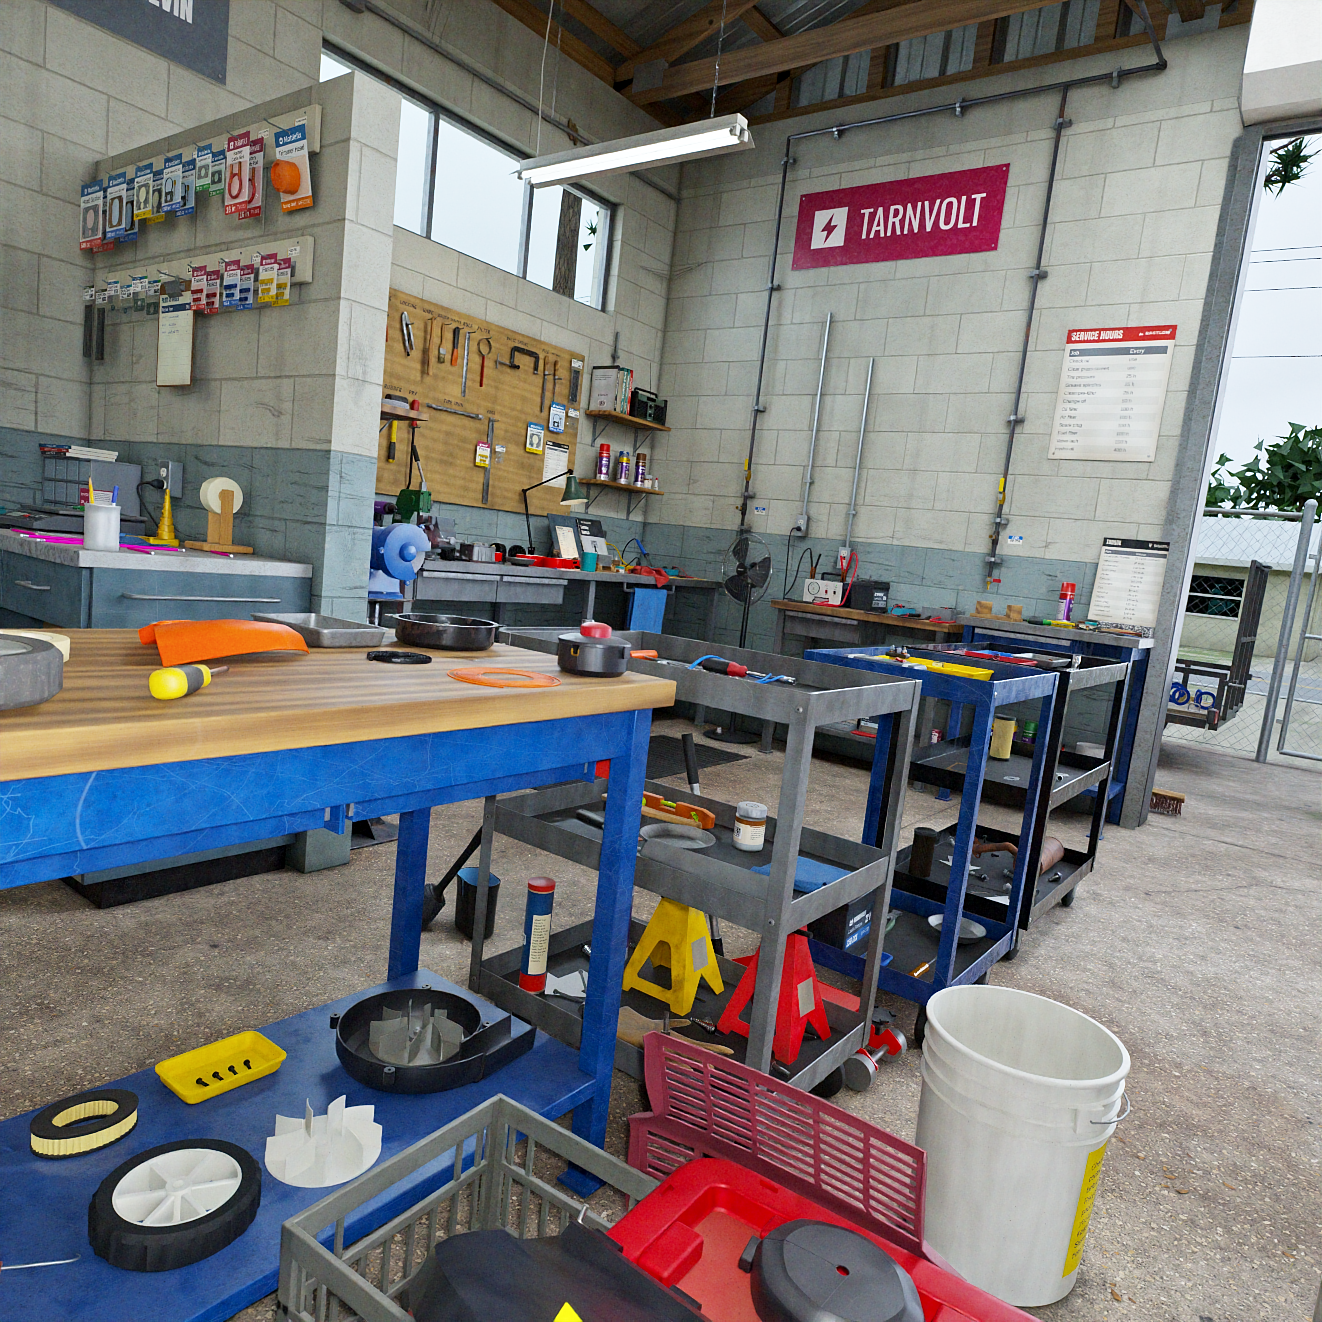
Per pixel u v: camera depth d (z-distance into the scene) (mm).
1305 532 6634
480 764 1194
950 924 2013
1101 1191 1675
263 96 3767
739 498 5706
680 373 5932
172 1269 1036
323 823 1083
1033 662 2958
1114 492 4453
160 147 3063
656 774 4384
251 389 2793
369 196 2530
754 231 5571
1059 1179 1349
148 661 1116
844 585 5090
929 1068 1471
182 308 2893
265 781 957
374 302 2595
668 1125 1130
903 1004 2321
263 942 2269
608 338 5600
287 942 2283
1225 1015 2466
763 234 5535
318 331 2579
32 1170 1162
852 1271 857
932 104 4901
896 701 1695
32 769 754
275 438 2726
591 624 1419
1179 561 4213
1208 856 4048
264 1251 1076
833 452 5319
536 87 4854
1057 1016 1568
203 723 862
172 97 3503
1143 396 4358
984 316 4785
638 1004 1913
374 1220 1163
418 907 1796
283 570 2566
